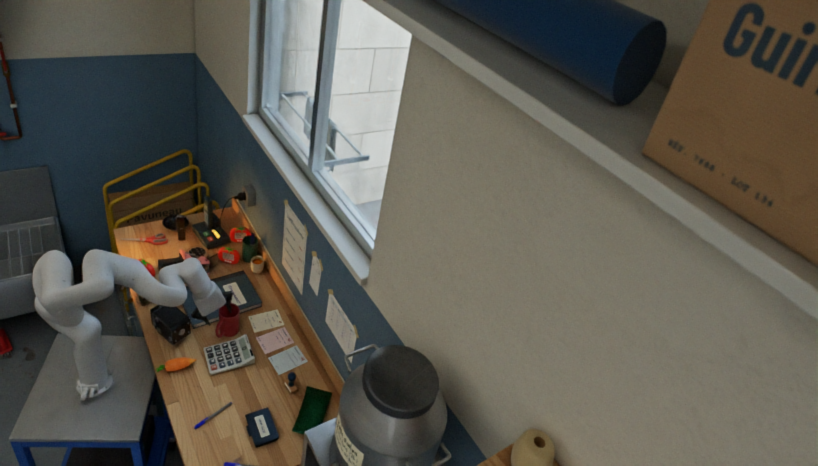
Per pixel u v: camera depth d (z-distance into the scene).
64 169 2.828
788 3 0.412
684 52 0.737
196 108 3.074
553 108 0.596
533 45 0.700
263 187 2.328
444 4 0.843
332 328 1.959
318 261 1.958
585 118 0.592
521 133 1.022
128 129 2.913
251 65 2.230
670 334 0.832
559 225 0.984
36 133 2.654
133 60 2.737
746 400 0.748
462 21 0.817
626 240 0.870
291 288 2.254
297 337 2.151
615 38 0.600
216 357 1.974
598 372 0.966
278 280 2.324
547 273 1.030
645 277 0.853
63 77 2.591
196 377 1.909
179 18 2.757
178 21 2.762
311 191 1.965
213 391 1.879
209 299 1.899
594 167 0.898
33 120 2.615
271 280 2.376
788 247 0.447
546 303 1.046
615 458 0.967
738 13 0.443
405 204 1.406
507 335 1.159
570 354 1.016
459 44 0.716
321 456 1.314
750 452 0.755
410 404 1.120
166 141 3.076
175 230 2.469
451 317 1.322
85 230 3.078
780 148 0.437
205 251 2.360
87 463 2.065
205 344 2.031
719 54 0.462
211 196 3.139
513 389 1.173
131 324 2.751
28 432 1.733
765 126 0.443
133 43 2.693
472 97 1.119
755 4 0.432
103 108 2.778
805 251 0.435
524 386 1.142
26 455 1.770
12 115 2.549
